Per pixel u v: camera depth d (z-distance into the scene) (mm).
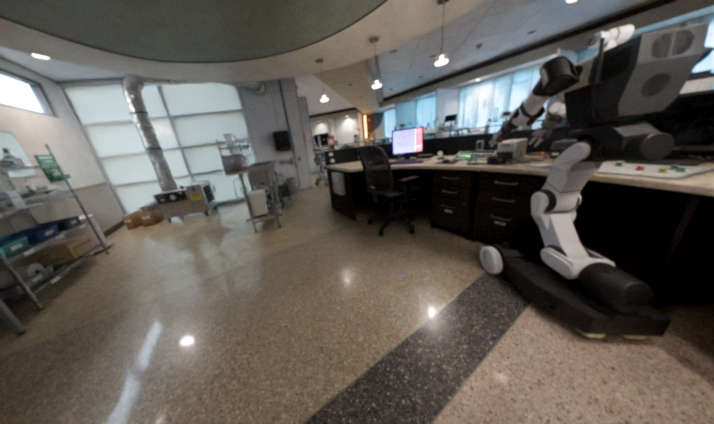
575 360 895
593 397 775
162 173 3651
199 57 2424
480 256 1552
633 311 871
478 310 1194
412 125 11645
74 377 1131
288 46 2459
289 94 4345
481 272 1489
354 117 14993
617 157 851
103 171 3914
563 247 1118
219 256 2270
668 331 956
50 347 1356
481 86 8490
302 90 8125
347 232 2419
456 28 4655
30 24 1558
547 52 6139
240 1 1622
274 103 4316
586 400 769
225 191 4602
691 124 1009
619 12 4948
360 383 921
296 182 4914
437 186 2025
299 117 4525
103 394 1024
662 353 878
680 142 1043
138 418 906
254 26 1972
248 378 1005
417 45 5301
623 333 908
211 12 1700
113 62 2245
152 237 3167
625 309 878
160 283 1911
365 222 2628
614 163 1183
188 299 1637
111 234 3605
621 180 985
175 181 3867
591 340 963
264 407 883
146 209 3730
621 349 912
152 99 3813
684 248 952
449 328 1113
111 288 1941
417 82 9534
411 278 1526
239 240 2615
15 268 1878
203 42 2123
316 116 15268
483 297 1277
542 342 983
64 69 3057
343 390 903
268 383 971
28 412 990
